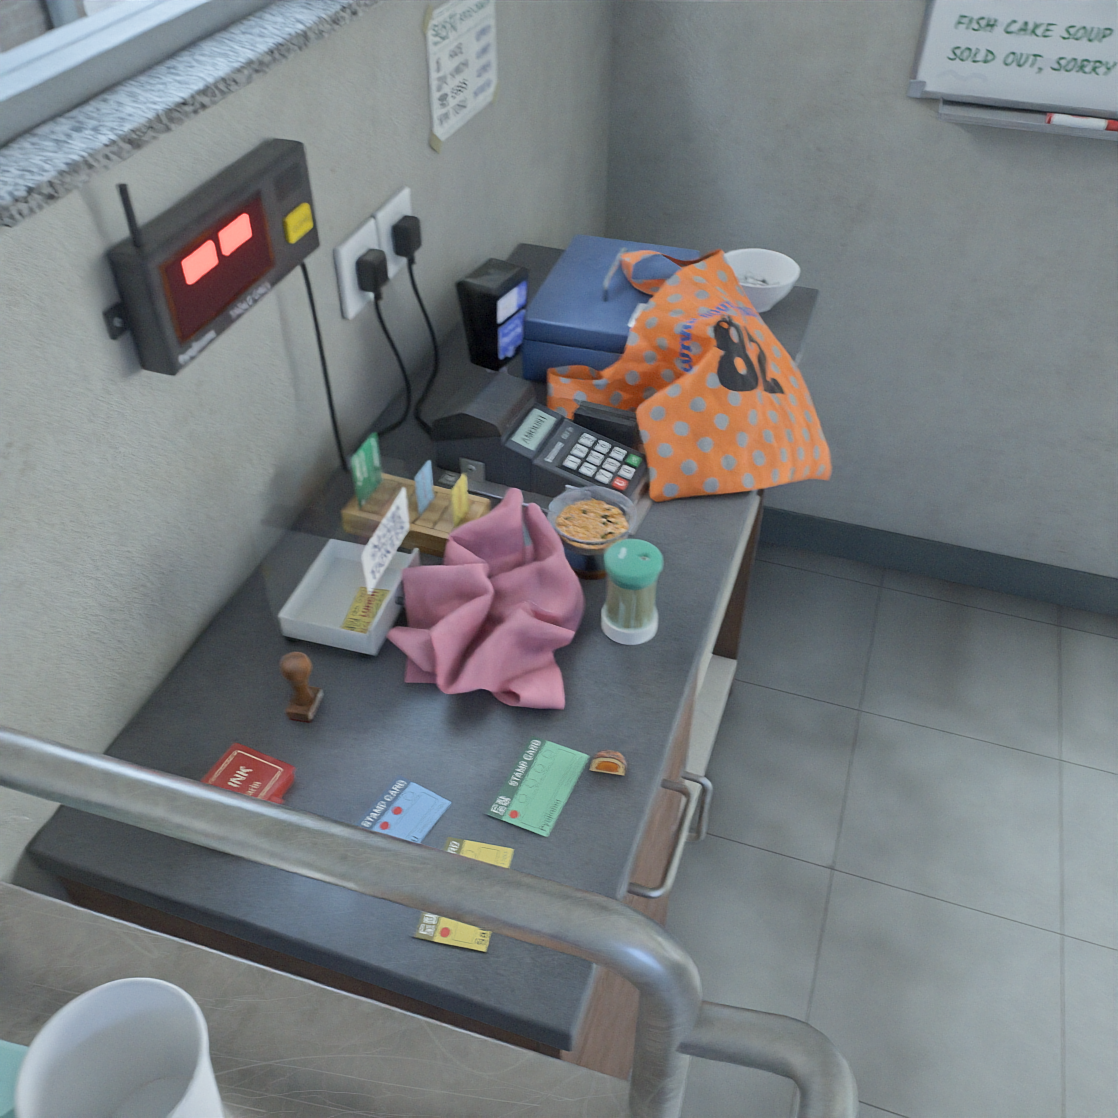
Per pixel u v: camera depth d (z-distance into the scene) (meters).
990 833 2.035
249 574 1.183
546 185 1.851
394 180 1.307
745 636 2.420
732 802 2.088
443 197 1.455
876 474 2.441
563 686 1.057
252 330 1.083
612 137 2.140
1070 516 2.347
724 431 1.268
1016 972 1.830
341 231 1.211
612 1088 0.549
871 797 2.096
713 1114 1.660
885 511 2.498
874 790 2.108
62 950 0.605
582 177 2.041
